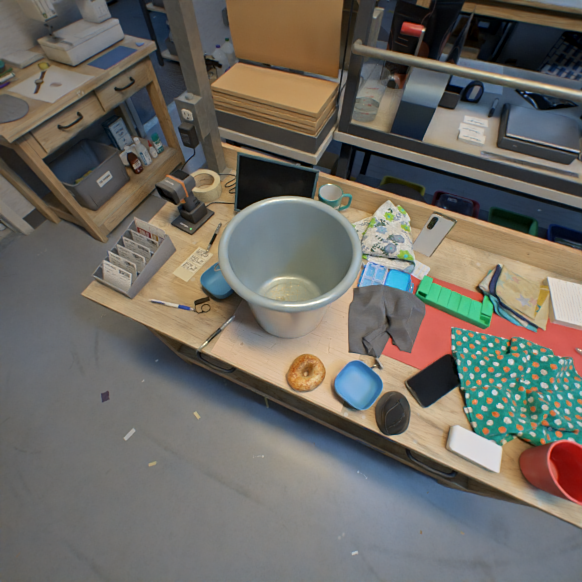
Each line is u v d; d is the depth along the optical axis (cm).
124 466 127.9
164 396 142.9
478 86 110.0
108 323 161.7
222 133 104.6
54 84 139.3
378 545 116.1
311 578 110.9
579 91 67.8
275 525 118.6
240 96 91.8
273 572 111.5
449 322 77.7
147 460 129.2
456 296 78.9
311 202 61.9
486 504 123.5
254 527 118.2
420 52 123.3
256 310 61.2
